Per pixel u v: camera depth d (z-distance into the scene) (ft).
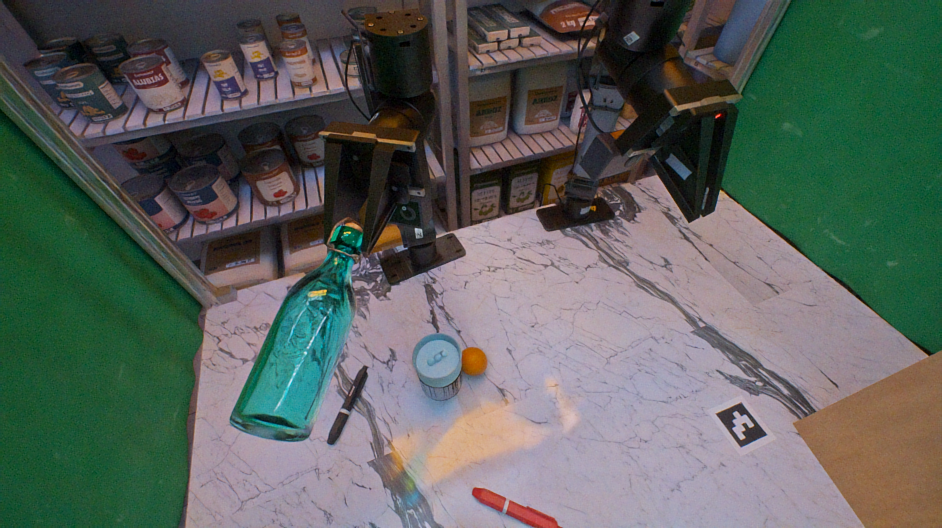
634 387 2.080
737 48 3.698
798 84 2.450
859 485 1.647
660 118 1.046
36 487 1.131
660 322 2.352
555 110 5.158
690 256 2.711
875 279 2.358
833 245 2.510
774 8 2.352
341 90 3.560
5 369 1.137
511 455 1.860
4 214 1.302
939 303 2.075
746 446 1.871
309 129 4.611
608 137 1.340
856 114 2.215
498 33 3.930
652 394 2.053
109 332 1.610
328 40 4.455
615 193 3.185
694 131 1.092
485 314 2.404
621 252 2.743
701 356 2.197
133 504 1.462
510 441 1.903
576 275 2.606
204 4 3.804
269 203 4.351
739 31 3.621
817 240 2.604
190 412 4.678
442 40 3.560
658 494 1.741
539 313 2.405
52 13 3.436
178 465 1.768
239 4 3.908
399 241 5.405
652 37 1.032
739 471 1.799
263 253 5.164
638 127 1.116
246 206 4.402
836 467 1.738
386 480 1.792
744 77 2.711
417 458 1.854
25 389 1.180
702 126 1.025
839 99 2.265
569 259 2.703
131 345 1.716
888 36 1.981
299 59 3.354
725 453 1.852
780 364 2.158
